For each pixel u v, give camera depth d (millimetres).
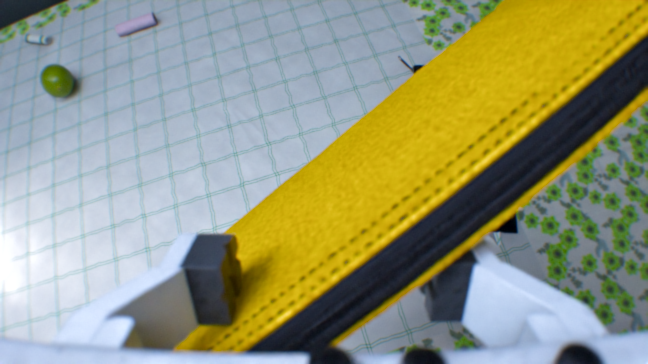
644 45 69
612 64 69
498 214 76
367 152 123
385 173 102
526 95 81
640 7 74
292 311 78
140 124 631
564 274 490
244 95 635
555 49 89
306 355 52
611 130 72
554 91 73
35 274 544
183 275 83
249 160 589
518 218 525
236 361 50
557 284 486
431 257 75
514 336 76
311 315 78
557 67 81
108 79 677
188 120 626
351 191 108
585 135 70
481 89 101
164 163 599
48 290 533
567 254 500
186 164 595
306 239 104
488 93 96
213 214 560
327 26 680
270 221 136
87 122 643
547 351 50
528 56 96
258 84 642
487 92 97
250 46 676
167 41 699
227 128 614
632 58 69
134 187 587
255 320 85
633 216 511
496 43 119
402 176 94
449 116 102
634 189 525
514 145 73
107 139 626
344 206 103
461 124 94
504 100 87
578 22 91
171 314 81
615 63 69
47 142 635
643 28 67
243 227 159
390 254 76
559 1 114
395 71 631
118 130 631
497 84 96
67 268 544
